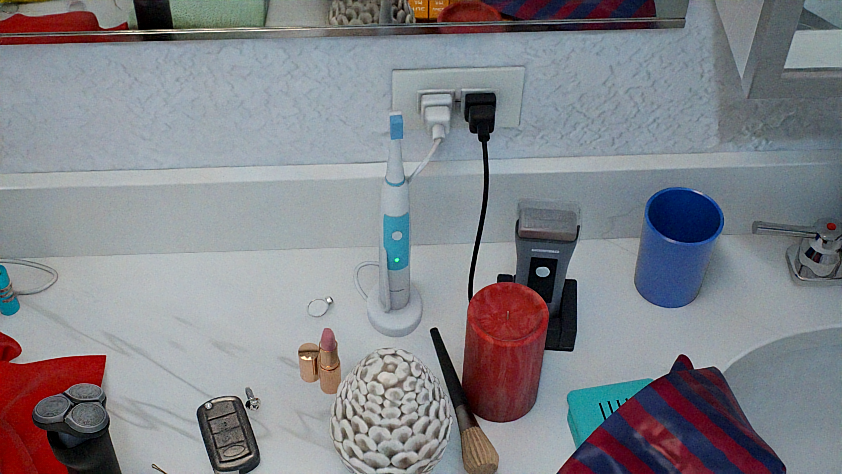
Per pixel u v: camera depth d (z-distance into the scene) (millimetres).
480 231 1111
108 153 1158
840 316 1201
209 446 1078
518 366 1053
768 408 1271
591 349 1171
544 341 1059
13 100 1103
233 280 1217
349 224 1220
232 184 1168
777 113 1169
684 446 1036
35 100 1104
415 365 1002
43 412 933
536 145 1183
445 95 1111
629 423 1053
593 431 1051
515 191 1198
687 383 1085
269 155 1172
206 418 1096
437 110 1102
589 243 1256
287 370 1150
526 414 1123
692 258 1142
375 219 1217
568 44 1091
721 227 1140
